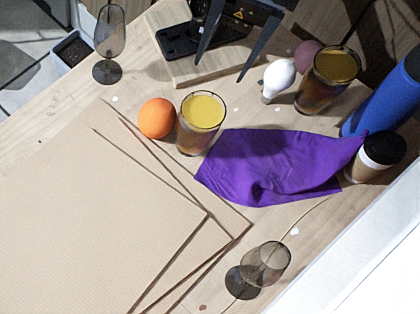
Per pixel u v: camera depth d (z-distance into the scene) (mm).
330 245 600
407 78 829
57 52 1999
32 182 948
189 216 927
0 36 2178
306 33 1340
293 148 990
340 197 968
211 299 892
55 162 964
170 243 907
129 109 1035
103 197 939
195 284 902
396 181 624
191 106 909
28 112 1028
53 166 961
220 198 964
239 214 946
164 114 945
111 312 860
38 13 2225
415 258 562
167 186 949
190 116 901
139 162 975
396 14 1163
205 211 939
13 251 897
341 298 550
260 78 1065
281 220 950
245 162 986
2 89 2083
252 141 1000
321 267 570
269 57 1084
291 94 1051
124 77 1063
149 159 977
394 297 543
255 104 1042
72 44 2009
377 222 589
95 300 867
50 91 1048
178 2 1135
